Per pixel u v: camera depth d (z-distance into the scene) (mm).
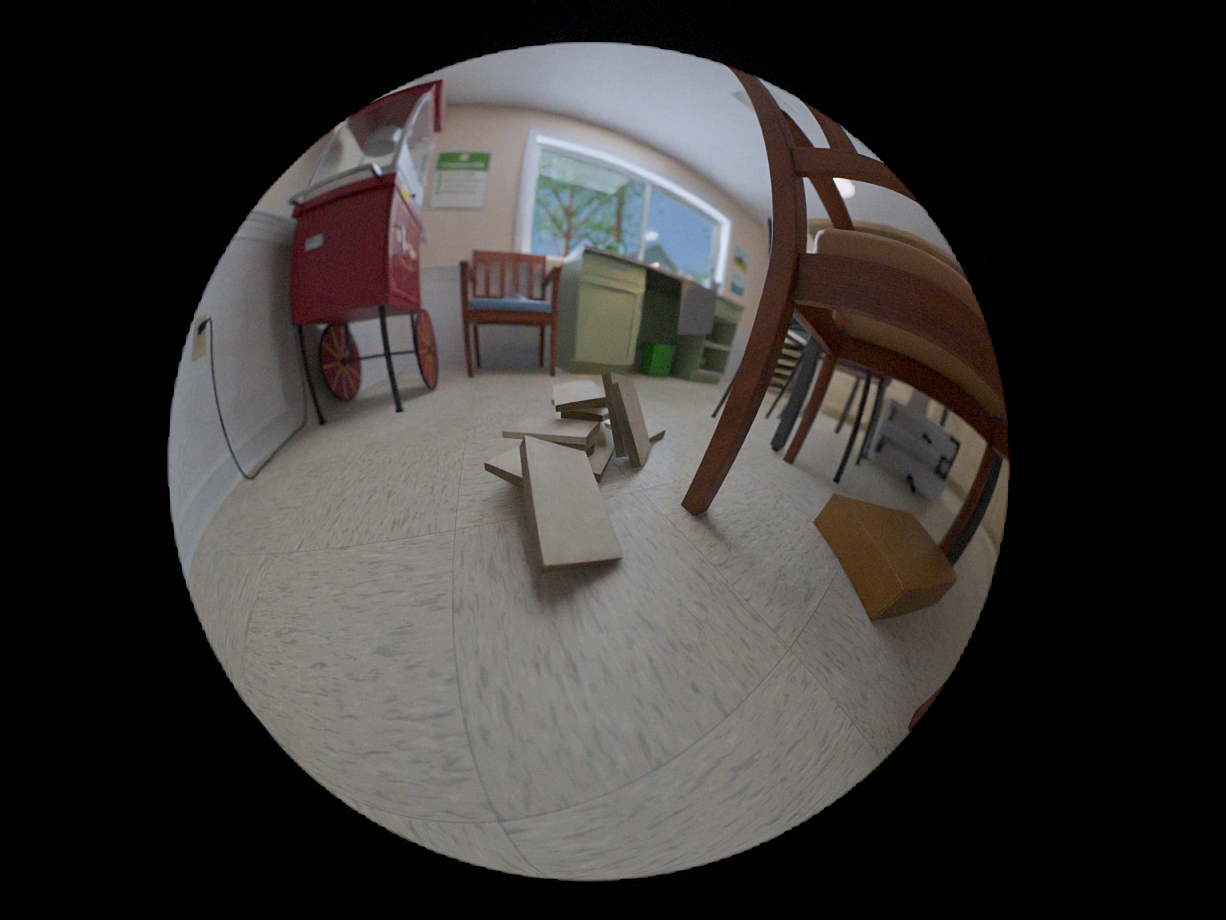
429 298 1277
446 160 701
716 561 260
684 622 192
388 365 560
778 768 54
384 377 1233
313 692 61
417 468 378
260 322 221
